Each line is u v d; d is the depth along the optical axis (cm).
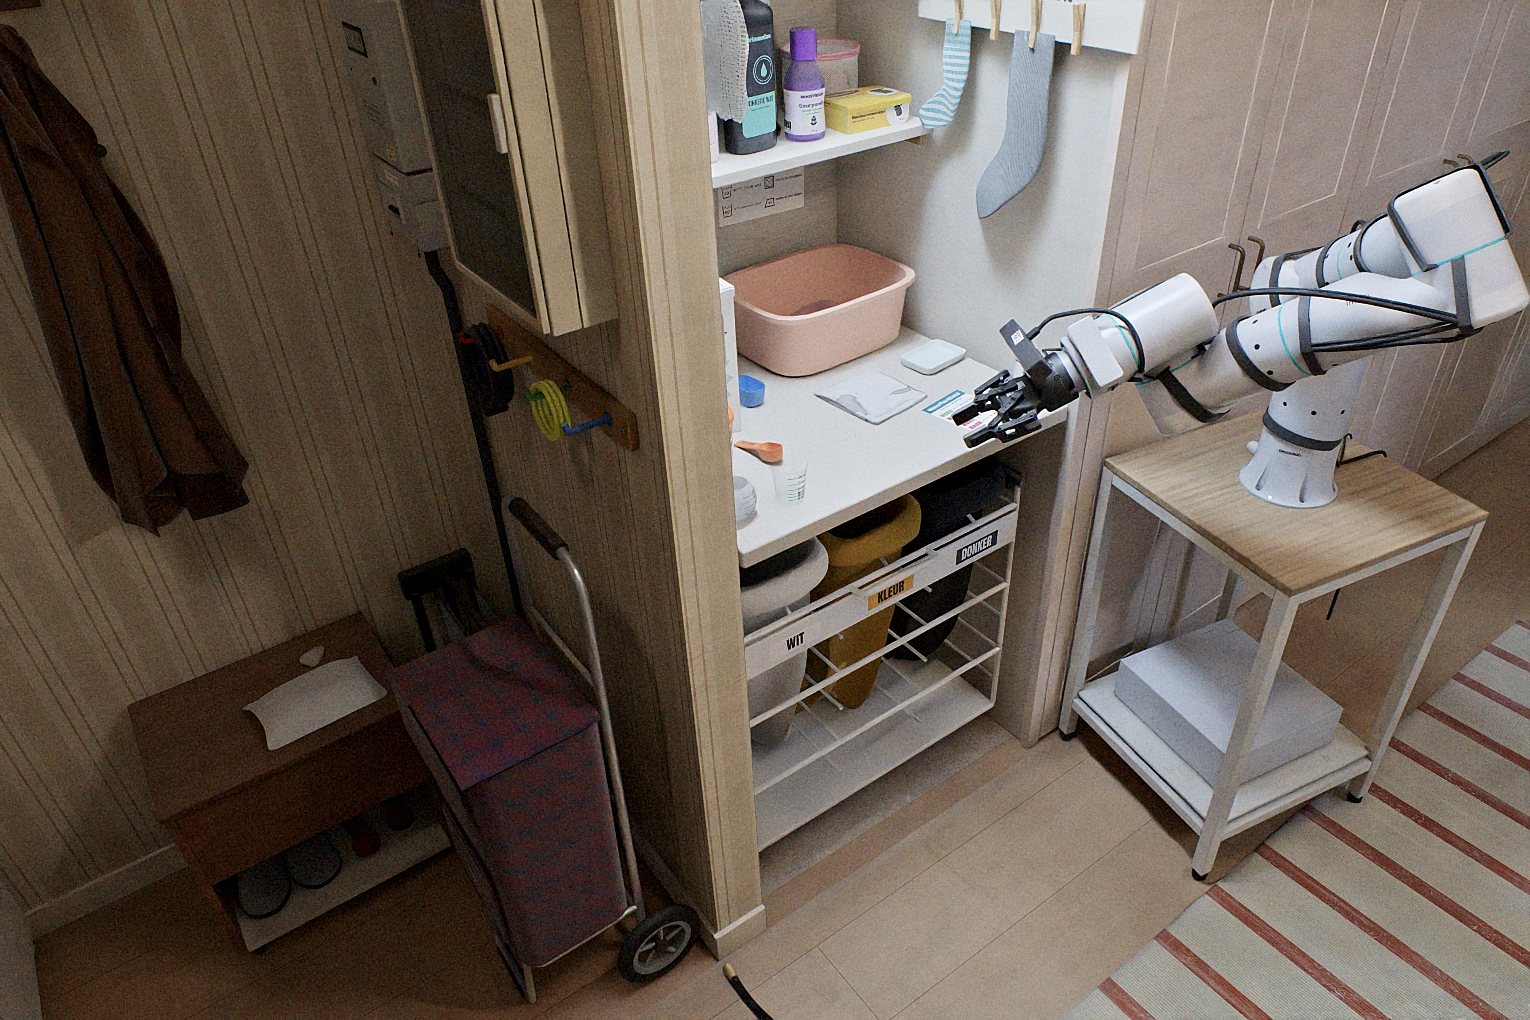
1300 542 171.2
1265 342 137.9
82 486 173.2
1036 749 233.9
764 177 207.0
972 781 227.1
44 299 144.8
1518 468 318.6
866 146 180.5
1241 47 164.7
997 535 202.1
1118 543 215.2
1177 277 141.4
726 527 145.3
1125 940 194.6
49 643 181.5
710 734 164.1
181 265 167.1
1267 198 188.6
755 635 173.3
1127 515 212.0
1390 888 200.8
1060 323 181.4
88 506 175.2
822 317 189.0
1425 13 192.3
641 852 212.9
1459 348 278.2
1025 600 216.7
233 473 171.5
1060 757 231.7
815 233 221.3
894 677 240.5
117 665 190.3
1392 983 185.2
